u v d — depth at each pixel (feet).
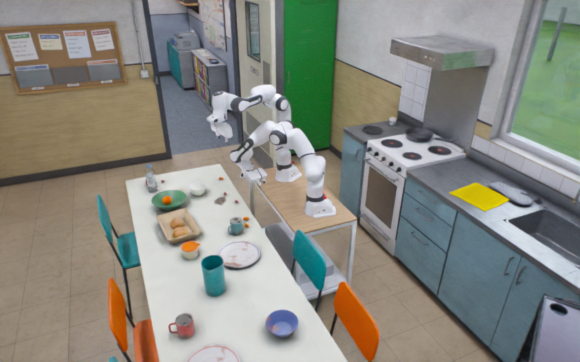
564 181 8.701
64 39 13.938
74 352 9.004
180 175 10.929
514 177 9.755
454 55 9.224
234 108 8.605
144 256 8.016
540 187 9.185
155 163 17.057
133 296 10.483
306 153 8.755
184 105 23.510
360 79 15.029
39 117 14.725
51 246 12.211
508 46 9.300
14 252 11.949
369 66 14.363
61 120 15.062
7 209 13.918
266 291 7.226
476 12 9.903
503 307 8.253
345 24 15.235
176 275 7.557
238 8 15.361
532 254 7.415
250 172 9.692
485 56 9.620
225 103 8.672
